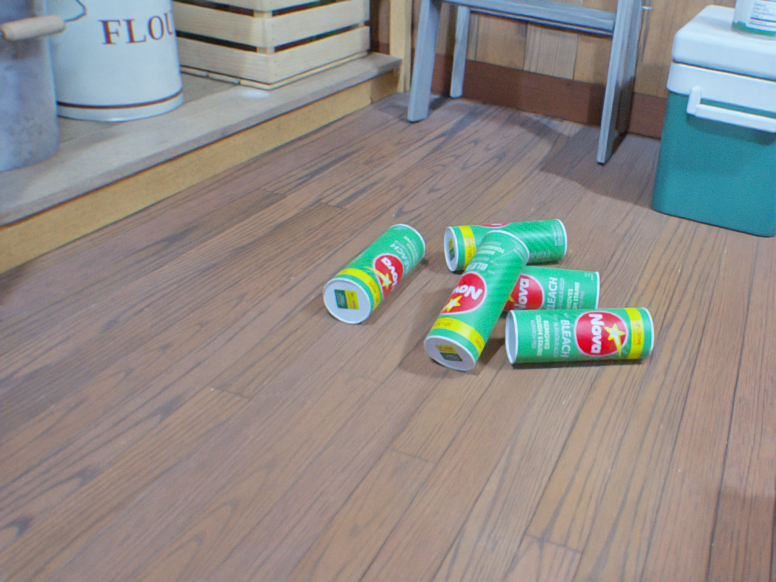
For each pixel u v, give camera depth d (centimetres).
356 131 159.2
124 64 120.5
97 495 67.2
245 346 88.9
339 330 94.1
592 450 80.1
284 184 131.0
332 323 95.3
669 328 104.0
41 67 102.1
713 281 118.0
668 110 130.8
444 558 65.7
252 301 97.5
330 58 164.3
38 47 100.7
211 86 145.9
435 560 65.3
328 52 163.0
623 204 141.3
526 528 69.7
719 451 82.4
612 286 112.6
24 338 85.3
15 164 102.6
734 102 124.8
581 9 170.1
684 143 131.4
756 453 82.9
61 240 103.5
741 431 86.0
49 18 96.3
